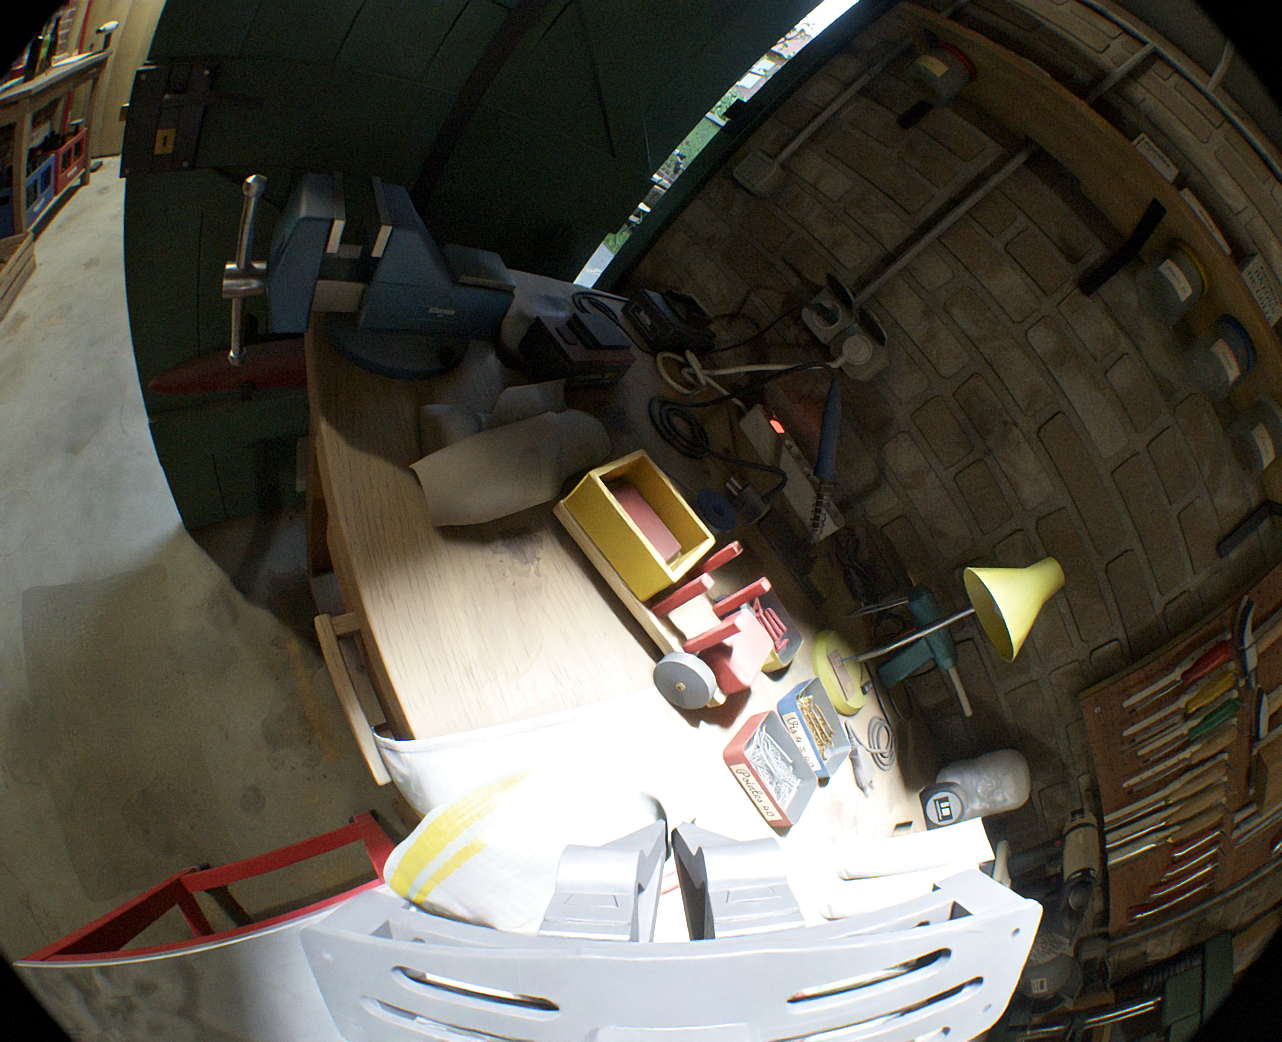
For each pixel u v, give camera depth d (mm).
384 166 421
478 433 306
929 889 210
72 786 255
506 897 173
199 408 538
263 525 911
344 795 724
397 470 287
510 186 577
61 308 510
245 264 201
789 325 669
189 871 333
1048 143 257
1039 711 448
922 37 266
